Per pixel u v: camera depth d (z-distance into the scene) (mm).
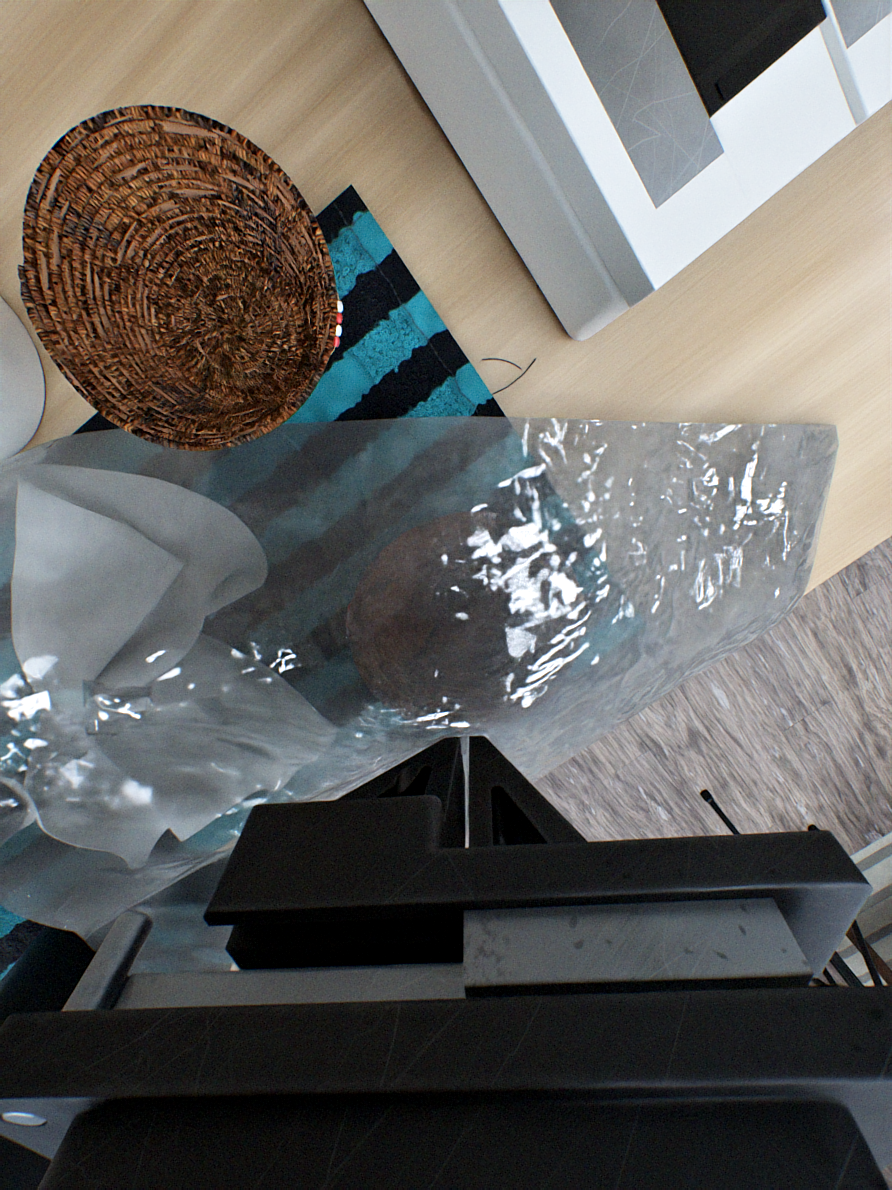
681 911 58
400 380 183
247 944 66
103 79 154
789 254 183
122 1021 52
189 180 139
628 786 1245
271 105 159
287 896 62
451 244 174
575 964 54
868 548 222
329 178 166
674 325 188
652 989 53
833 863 59
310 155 164
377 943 65
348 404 184
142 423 145
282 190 130
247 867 66
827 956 65
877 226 182
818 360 196
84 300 143
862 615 1142
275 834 70
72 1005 57
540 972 54
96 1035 51
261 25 153
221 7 151
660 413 197
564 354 188
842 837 1352
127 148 128
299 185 166
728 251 181
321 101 159
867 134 173
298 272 153
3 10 147
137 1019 52
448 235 173
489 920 59
